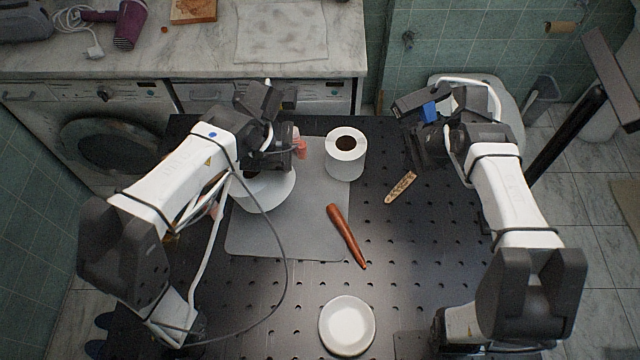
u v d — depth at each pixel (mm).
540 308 458
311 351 810
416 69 1871
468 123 607
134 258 455
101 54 1241
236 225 952
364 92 2245
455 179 1023
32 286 1557
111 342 819
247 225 952
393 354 807
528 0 1567
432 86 748
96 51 1231
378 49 1986
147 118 1469
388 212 974
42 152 1613
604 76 546
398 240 935
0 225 1406
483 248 925
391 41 1734
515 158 549
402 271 896
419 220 962
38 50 1278
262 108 667
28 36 1259
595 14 1819
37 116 1458
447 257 914
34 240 1568
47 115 1454
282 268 900
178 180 514
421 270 898
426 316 845
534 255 457
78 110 1431
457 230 949
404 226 954
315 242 929
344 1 1395
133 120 1478
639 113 497
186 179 523
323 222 956
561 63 2067
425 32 1694
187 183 529
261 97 661
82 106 1413
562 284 436
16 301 1478
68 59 1257
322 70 1232
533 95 1865
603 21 1851
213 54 1268
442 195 998
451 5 1585
